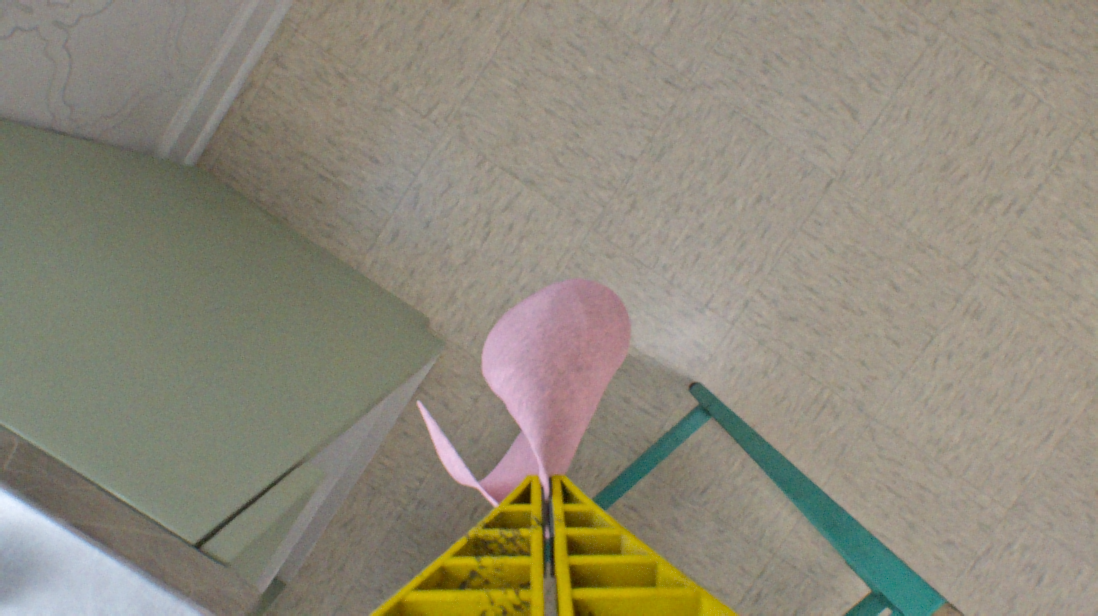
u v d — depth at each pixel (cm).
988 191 111.0
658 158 110.9
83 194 65.6
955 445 115.0
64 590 28.2
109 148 87.3
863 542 50.3
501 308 113.3
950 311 112.9
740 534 116.6
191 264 66.2
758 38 109.0
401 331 93.2
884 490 115.8
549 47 109.4
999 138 110.2
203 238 76.5
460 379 114.5
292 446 45.6
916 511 116.1
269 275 79.0
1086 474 115.3
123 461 33.8
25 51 72.2
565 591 13.4
